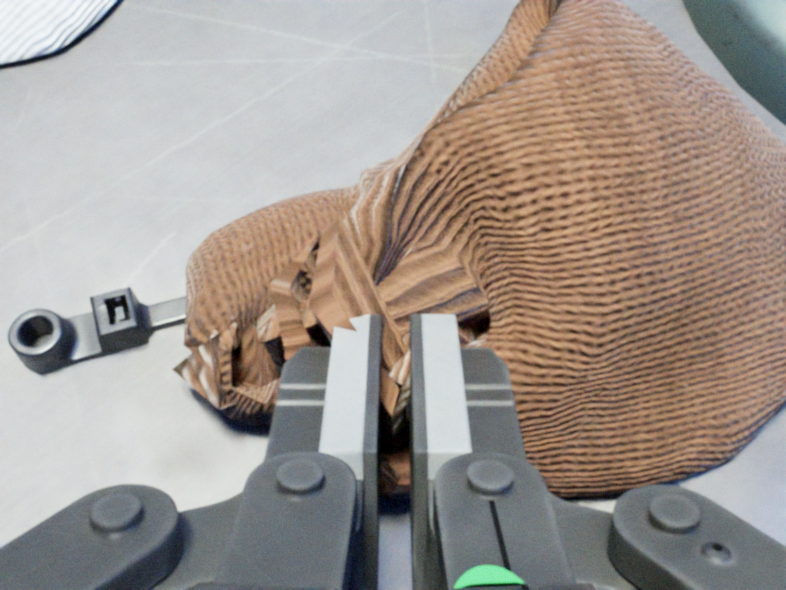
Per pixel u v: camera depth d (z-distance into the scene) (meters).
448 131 0.143
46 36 0.208
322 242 0.140
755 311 0.160
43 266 0.185
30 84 0.207
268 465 0.105
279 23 0.217
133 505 0.096
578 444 0.155
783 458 0.169
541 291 0.144
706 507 0.098
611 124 0.144
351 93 0.207
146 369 0.175
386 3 0.220
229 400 0.160
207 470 0.166
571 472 0.157
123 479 0.165
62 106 0.204
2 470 0.165
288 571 0.090
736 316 0.158
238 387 0.160
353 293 0.139
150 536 0.094
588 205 0.141
